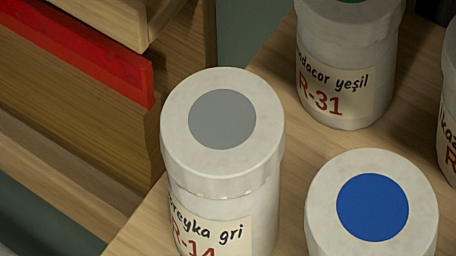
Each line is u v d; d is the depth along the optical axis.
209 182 0.508
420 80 0.636
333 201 0.494
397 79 0.637
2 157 0.945
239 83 0.541
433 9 0.663
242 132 0.521
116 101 0.850
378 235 0.482
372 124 0.617
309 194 0.497
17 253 1.251
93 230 0.910
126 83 0.843
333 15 0.568
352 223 0.486
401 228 0.483
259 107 0.531
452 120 0.562
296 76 0.623
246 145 0.516
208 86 0.541
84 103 0.879
